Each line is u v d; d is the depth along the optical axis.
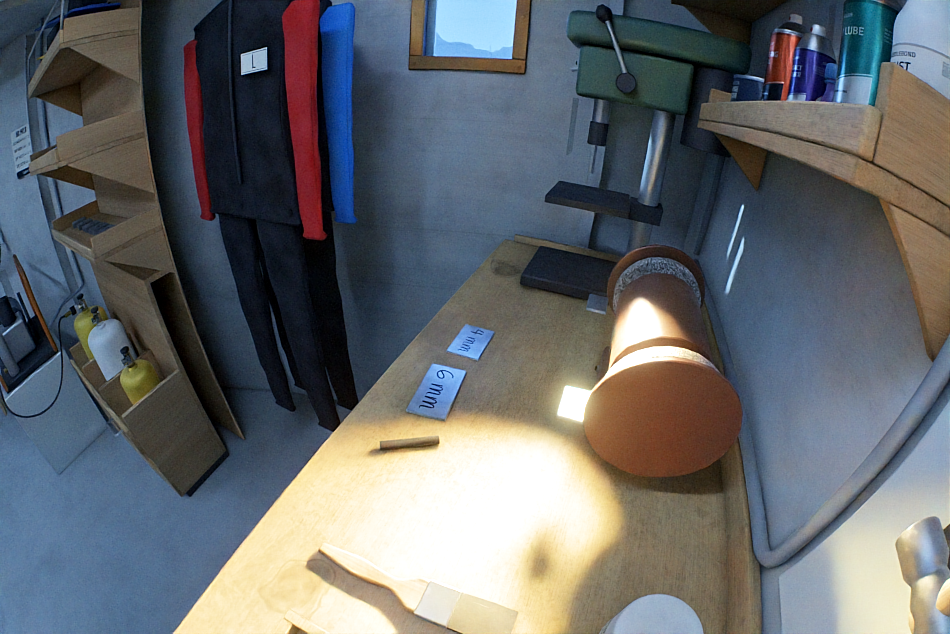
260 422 1.539
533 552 0.375
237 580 0.294
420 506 0.415
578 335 0.737
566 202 0.772
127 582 0.751
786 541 0.249
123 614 0.644
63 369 1.017
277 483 1.296
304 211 0.801
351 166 0.851
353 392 1.315
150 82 0.885
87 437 1.150
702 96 0.602
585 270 0.919
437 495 0.430
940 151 0.098
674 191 1.104
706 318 0.736
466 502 0.426
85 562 0.718
